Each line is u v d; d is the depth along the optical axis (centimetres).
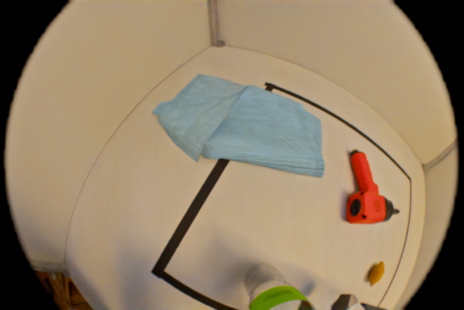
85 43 10.7
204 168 29.0
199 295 18.5
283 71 43.3
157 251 22.0
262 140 27.2
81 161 24.8
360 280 15.7
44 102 7.7
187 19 32.3
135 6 14.3
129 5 12.6
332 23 22.6
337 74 38.9
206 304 17.6
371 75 28.2
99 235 21.8
